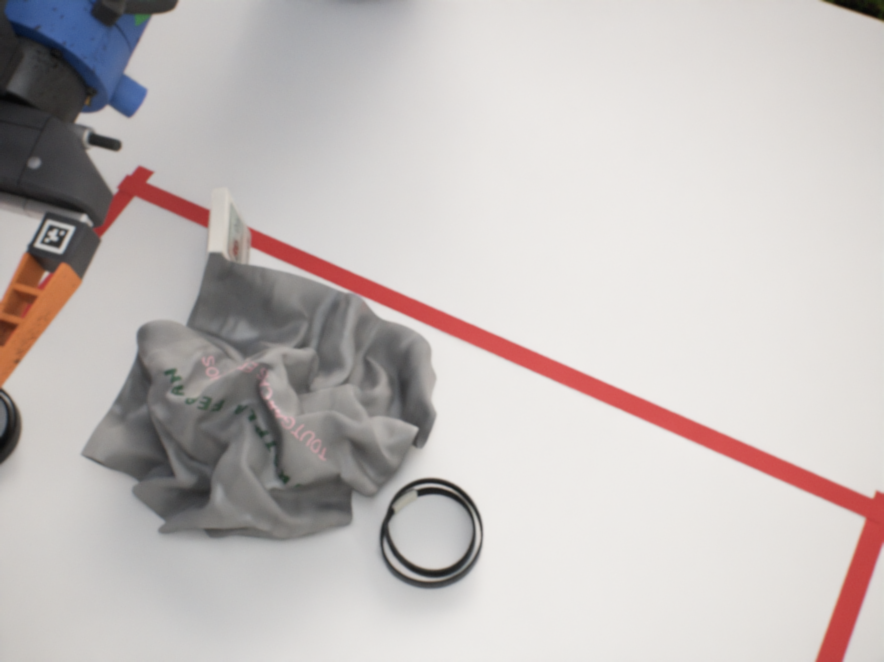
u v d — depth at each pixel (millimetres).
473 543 712
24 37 519
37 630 697
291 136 894
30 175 501
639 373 784
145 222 853
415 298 816
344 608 702
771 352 791
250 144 890
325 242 842
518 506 735
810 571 712
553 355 792
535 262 831
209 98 915
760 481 743
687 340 797
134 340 801
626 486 742
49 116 515
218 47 943
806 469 746
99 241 512
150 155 885
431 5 965
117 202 862
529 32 948
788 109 903
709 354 791
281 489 712
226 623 698
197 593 708
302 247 840
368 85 920
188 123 901
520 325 804
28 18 512
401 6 965
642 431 762
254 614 701
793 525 727
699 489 740
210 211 810
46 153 505
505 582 710
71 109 536
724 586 707
